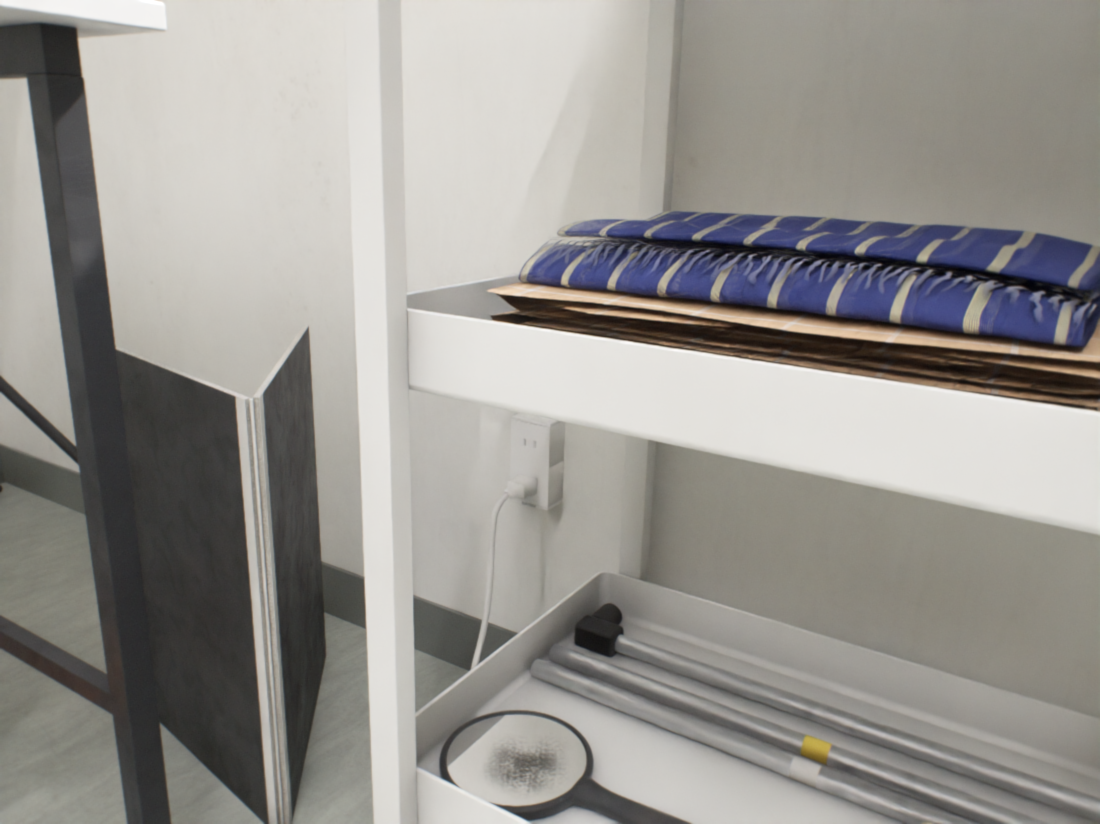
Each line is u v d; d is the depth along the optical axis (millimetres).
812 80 703
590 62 803
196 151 1122
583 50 804
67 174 575
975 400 344
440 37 884
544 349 448
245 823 816
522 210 878
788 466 393
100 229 600
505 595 1009
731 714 697
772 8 707
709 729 676
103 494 636
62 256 590
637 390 425
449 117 900
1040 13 613
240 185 1092
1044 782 622
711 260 475
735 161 752
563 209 853
